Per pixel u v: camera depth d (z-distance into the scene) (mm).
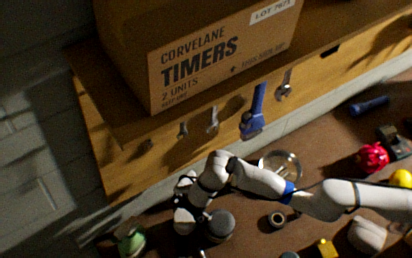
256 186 1330
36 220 1300
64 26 815
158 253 1612
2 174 1050
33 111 943
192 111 802
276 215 1695
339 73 1610
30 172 1103
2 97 866
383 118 1919
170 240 1635
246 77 841
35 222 1306
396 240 1676
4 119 915
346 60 1555
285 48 868
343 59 1534
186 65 729
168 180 1582
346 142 1857
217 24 692
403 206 1331
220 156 1347
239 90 834
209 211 1693
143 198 1585
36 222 1309
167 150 1354
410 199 1339
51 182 1188
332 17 919
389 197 1332
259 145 1795
